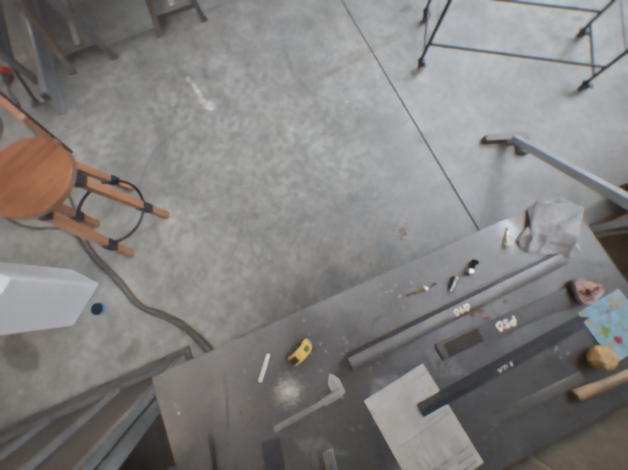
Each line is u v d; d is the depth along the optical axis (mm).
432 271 870
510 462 750
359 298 854
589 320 828
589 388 769
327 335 830
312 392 796
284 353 821
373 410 782
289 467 754
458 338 816
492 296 812
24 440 1327
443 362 809
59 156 1156
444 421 774
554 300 837
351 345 823
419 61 1971
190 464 759
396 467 751
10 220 1804
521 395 787
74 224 1320
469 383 759
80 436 1112
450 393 754
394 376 802
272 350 823
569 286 854
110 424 1104
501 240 890
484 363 807
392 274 869
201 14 2124
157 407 1147
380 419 777
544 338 798
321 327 836
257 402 792
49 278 1417
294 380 803
